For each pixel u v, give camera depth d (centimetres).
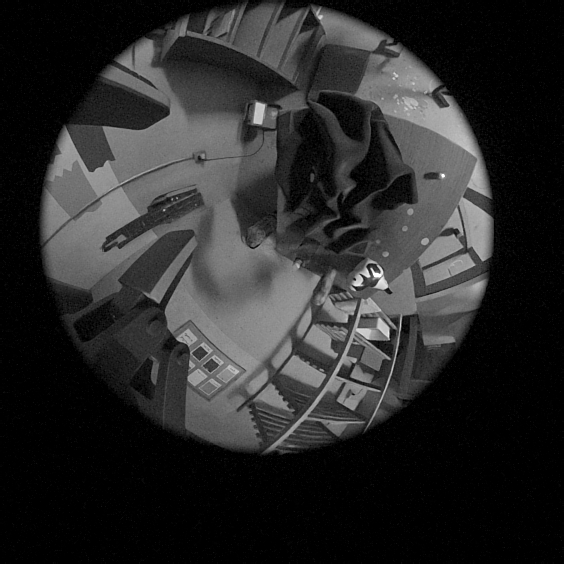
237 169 119.8
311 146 16.5
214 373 41.6
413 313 48.0
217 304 77.6
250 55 16.1
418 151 5.9
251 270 103.6
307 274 117.5
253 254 113.6
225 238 114.0
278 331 76.8
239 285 92.4
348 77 22.6
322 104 11.2
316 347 71.8
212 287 84.2
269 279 103.5
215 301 78.4
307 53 19.8
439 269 27.2
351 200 15.2
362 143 9.6
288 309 90.8
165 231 94.2
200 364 43.1
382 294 74.7
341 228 19.5
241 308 81.5
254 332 72.1
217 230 116.2
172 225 98.2
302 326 83.3
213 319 69.5
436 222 6.9
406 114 17.2
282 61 23.1
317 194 19.2
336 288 116.2
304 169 20.1
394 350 35.5
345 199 16.4
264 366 55.1
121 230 48.1
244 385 40.6
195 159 69.5
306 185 21.5
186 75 22.3
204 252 98.9
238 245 114.2
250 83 48.3
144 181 50.6
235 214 135.2
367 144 9.3
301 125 15.5
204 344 54.6
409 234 11.5
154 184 58.7
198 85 31.7
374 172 10.6
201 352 49.8
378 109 6.6
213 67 26.1
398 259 14.3
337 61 18.2
